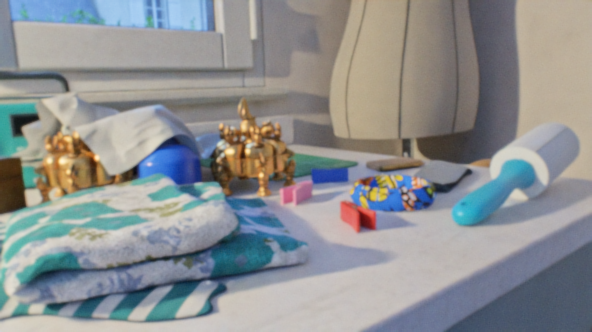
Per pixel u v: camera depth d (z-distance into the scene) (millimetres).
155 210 318
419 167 632
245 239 292
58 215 328
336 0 1003
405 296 250
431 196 421
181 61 776
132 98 719
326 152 810
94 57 688
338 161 693
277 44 918
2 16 611
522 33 939
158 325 229
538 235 340
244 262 277
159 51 750
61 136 513
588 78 856
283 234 345
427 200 416
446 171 543
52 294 236
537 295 381
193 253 276
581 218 380
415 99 795
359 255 313
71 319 238
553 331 412
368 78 796
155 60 747
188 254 275
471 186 507
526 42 935
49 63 652
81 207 340
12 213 463
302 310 239
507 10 957
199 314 235
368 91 797
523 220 377
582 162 883
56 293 237
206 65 805
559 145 451
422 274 278
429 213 408
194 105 819
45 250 239
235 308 244
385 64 786
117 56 709
